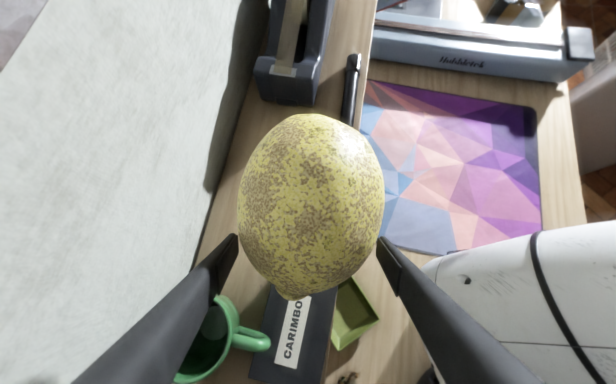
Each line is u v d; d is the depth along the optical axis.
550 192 0.497
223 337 0.233
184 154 0.216
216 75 0.248
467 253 0.250
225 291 0.252
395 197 0.490
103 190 0.144
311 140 0.107
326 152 0.104
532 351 0.179
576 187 0.500
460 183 0.499
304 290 0.114
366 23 0.358
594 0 1.846
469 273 0.225
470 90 0.567
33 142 0.108
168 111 0.187
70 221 0.128
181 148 0.211
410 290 0.094
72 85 0.119
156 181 0.186
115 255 0.160
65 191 0.124
